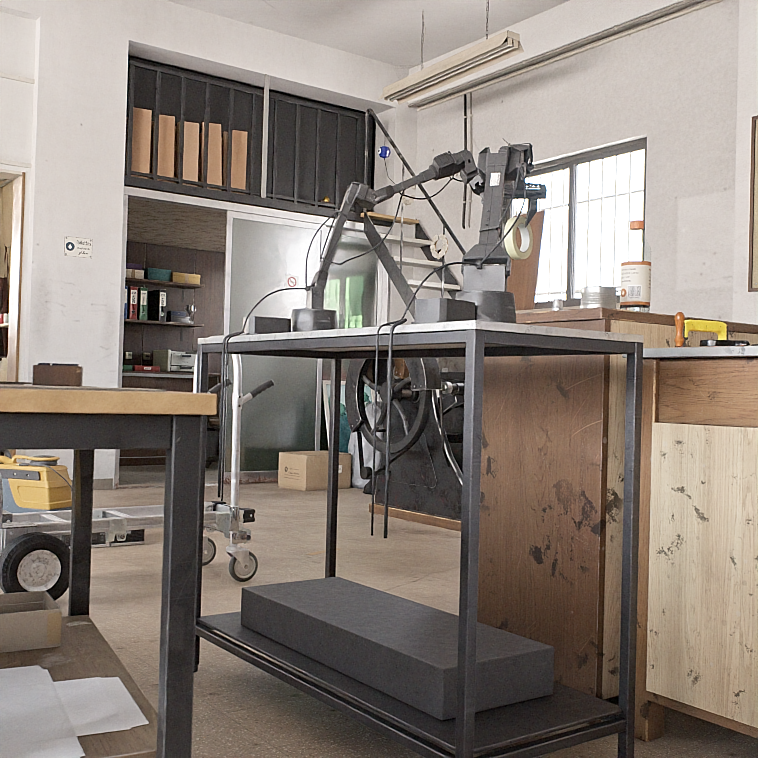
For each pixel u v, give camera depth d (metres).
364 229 8.046
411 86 7.126
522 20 7.267
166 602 0.788
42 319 6.542
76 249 6.679
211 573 3.896
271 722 2.186
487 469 2.544
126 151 7.128
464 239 7.921
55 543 3.263
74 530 1.265
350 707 1.923
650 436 2.141
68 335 6.649
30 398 0.728
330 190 8.369
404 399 5.728
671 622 2.072
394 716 1.823
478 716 1.836
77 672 1.015
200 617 2.556
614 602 2.256
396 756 2.004
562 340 1.779
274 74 7.630
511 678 1.911
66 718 0.874
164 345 9.502
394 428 5.801
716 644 1.979
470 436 1.646
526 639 2.039
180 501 0.790
